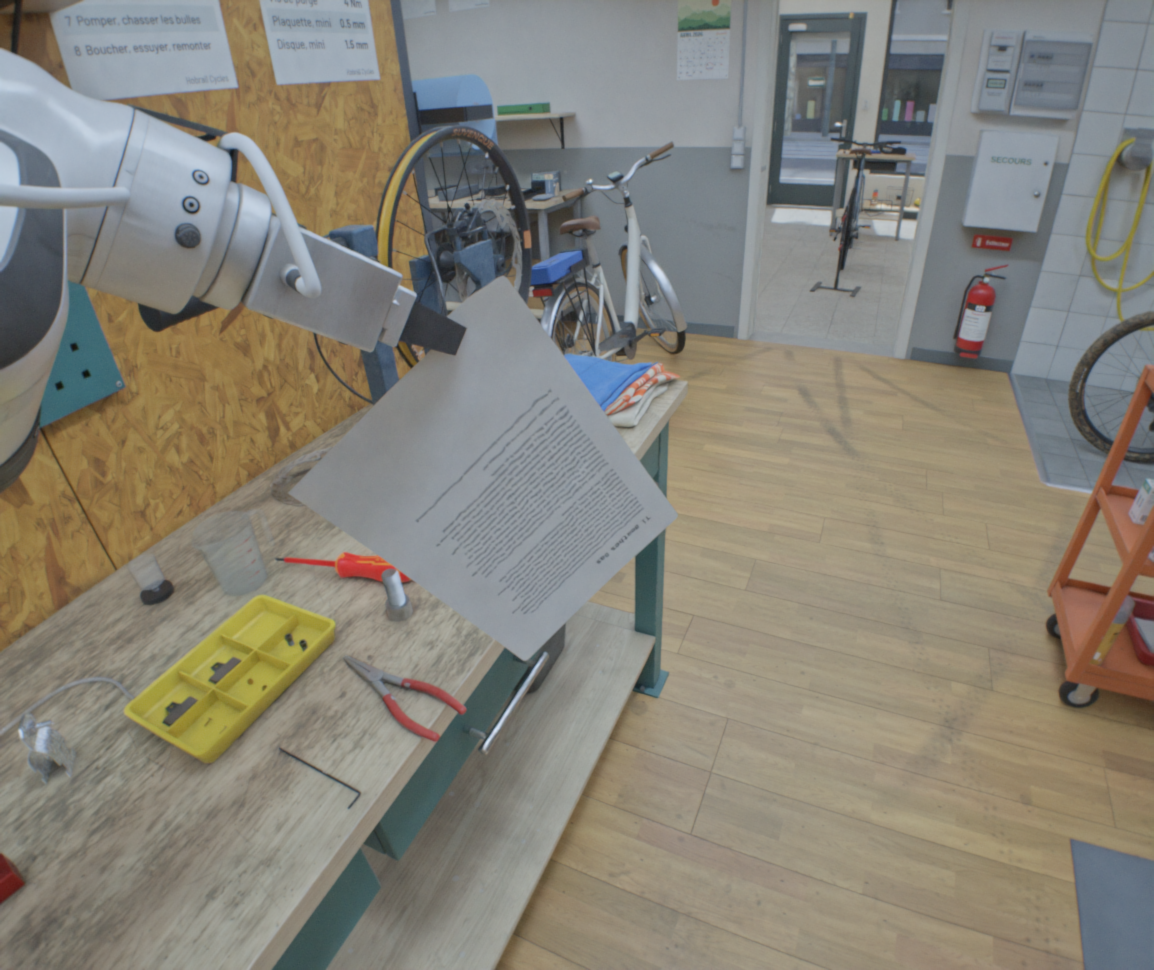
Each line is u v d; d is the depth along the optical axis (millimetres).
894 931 1222
